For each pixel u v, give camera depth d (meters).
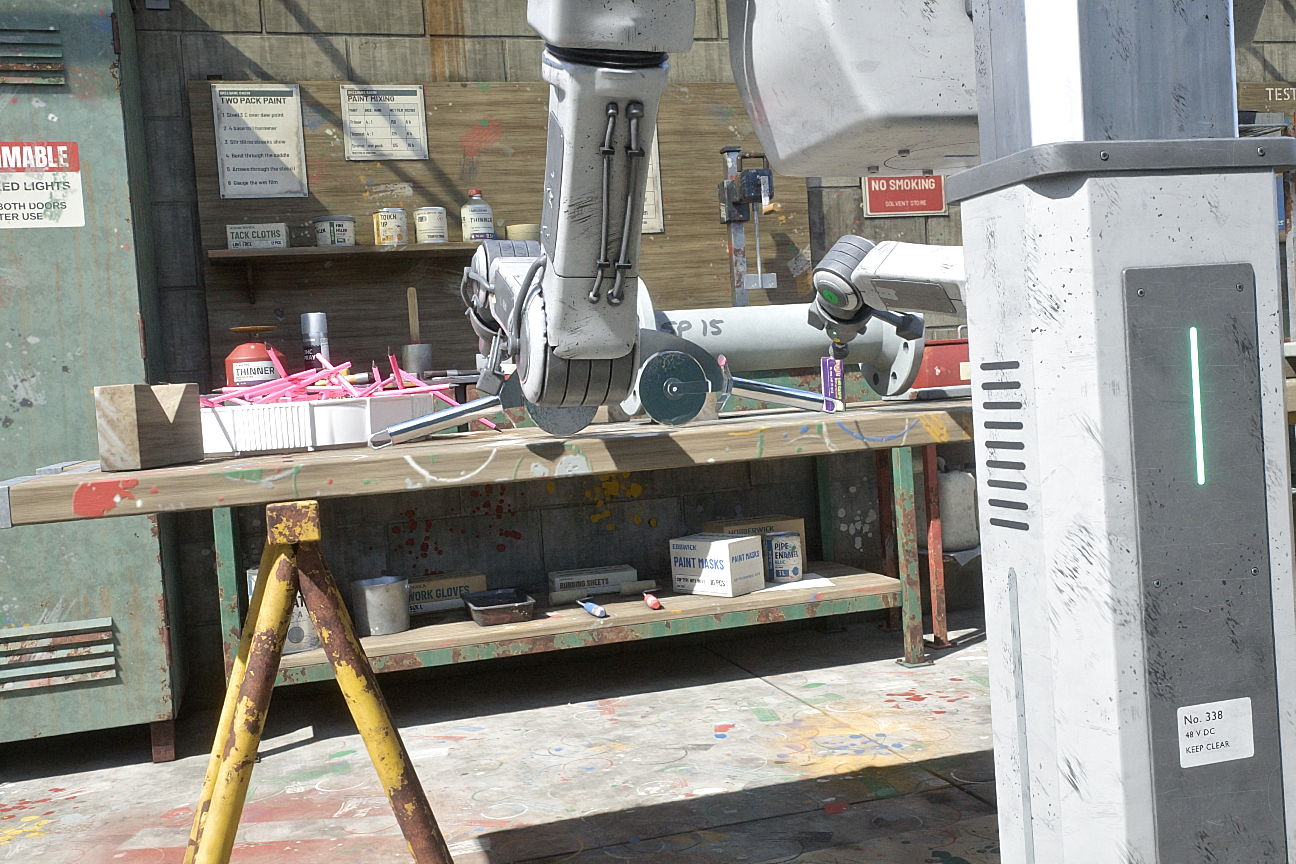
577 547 3.849
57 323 2.933
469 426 3.116
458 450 1.324
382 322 3.633
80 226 2.943
